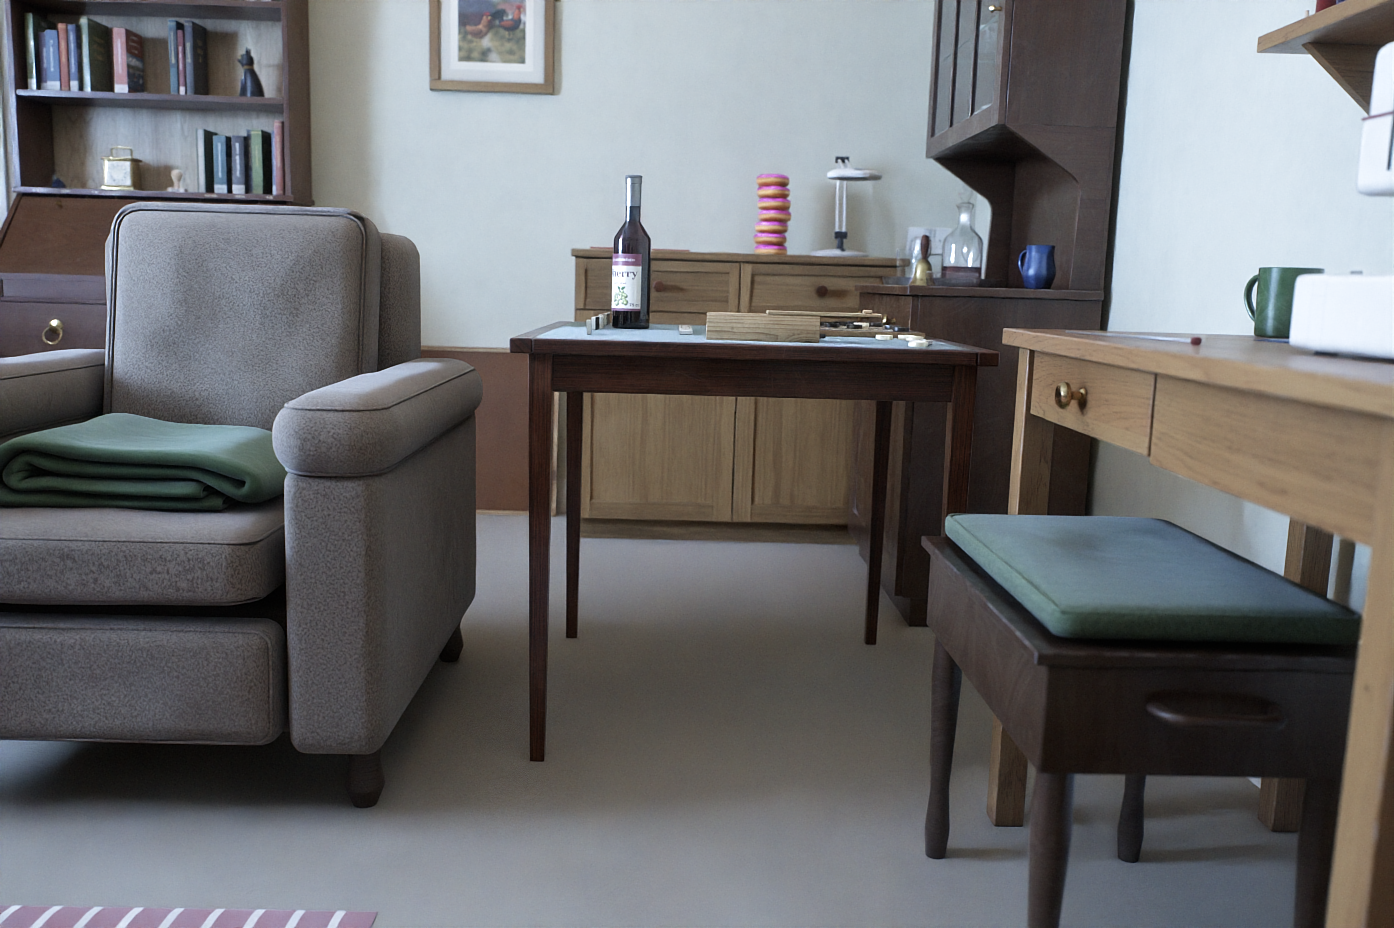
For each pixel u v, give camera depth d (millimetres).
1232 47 2092
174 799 1740
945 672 1580
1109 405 1340
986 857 1636
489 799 1771
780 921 1456
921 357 1792
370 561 1593
